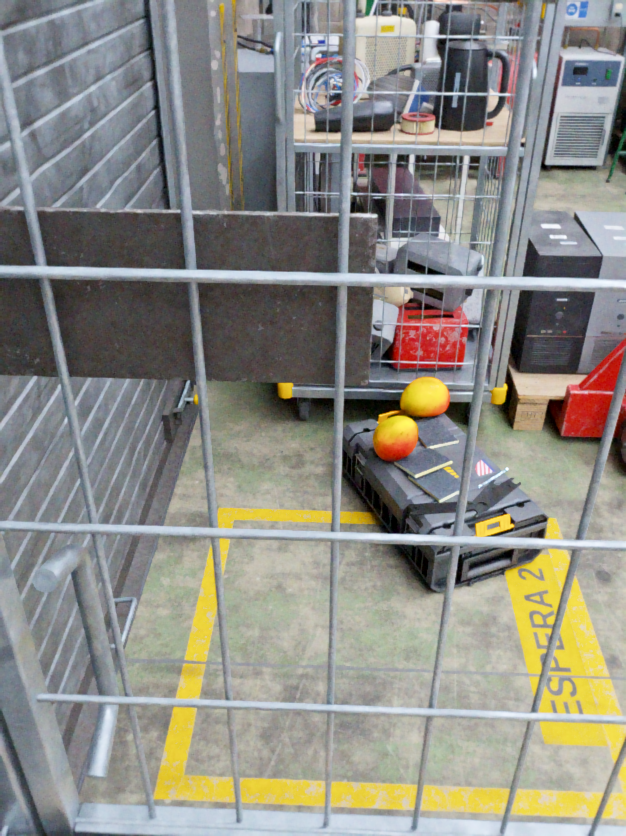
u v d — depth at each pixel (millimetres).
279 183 2053
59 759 471
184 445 2403
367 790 1478
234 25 2520
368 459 2104
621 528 2119
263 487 2258
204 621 1828
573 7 4684
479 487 1974
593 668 1722
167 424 2295
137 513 2030
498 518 1861
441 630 395
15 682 416
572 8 4687
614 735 1581
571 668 1721
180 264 299
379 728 1591
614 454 2411
